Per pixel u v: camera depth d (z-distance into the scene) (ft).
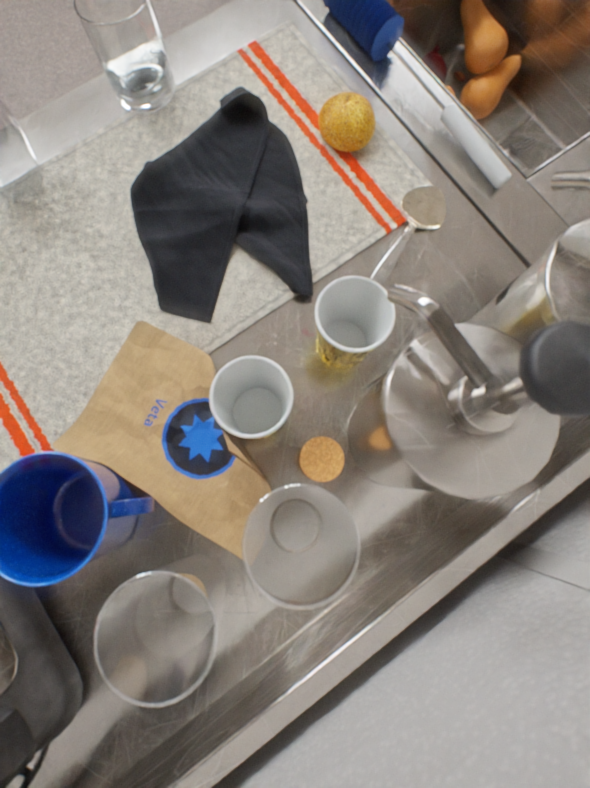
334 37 1.877
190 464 1.510
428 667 1.022
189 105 1.788
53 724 1.245
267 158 1.726
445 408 0.899
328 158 1.744
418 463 0.898
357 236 1.677
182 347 1.575
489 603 1.093
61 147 1.760
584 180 0.909
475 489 0.888
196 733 1.225
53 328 1.595
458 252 1.681
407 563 1.330
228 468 1.507
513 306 1.145
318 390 1.569
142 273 1.640
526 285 1.093
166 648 1.399
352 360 1.430
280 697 1.083
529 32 2.330
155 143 1.752
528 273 1.120
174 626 1.412
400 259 1.673
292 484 1.503
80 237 1.668
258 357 1.264
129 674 1.383
